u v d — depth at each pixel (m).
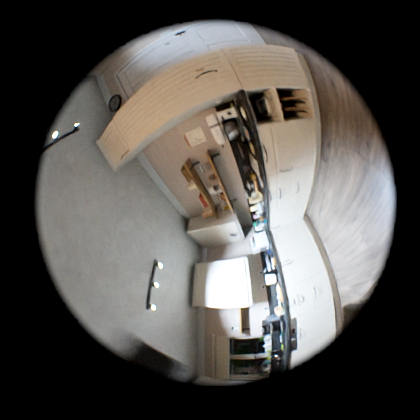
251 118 0.651
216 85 0.489
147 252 1.204
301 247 1.242
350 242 0.488
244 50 0.223
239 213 2.304
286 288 0.957
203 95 0.548
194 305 1.369
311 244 1.175
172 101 0.558
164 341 0.540
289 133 0.704
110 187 0.899
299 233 1.403
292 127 0.660
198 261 2.352
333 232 0.833
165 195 1.963
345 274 0.446
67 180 0.330
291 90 0.514
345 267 0.486
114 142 0.693
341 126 0.330
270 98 0.588
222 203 2.105
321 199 1.059
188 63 0.329
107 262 0.624
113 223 0.858
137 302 0.692
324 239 1.050
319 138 0.702
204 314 1.434
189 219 2.353
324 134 0.610
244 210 2.242
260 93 0.671
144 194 1.461
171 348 0.500
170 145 1.338
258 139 0.767
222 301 1.320
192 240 2.432
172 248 1.718
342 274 0.503
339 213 0.705
